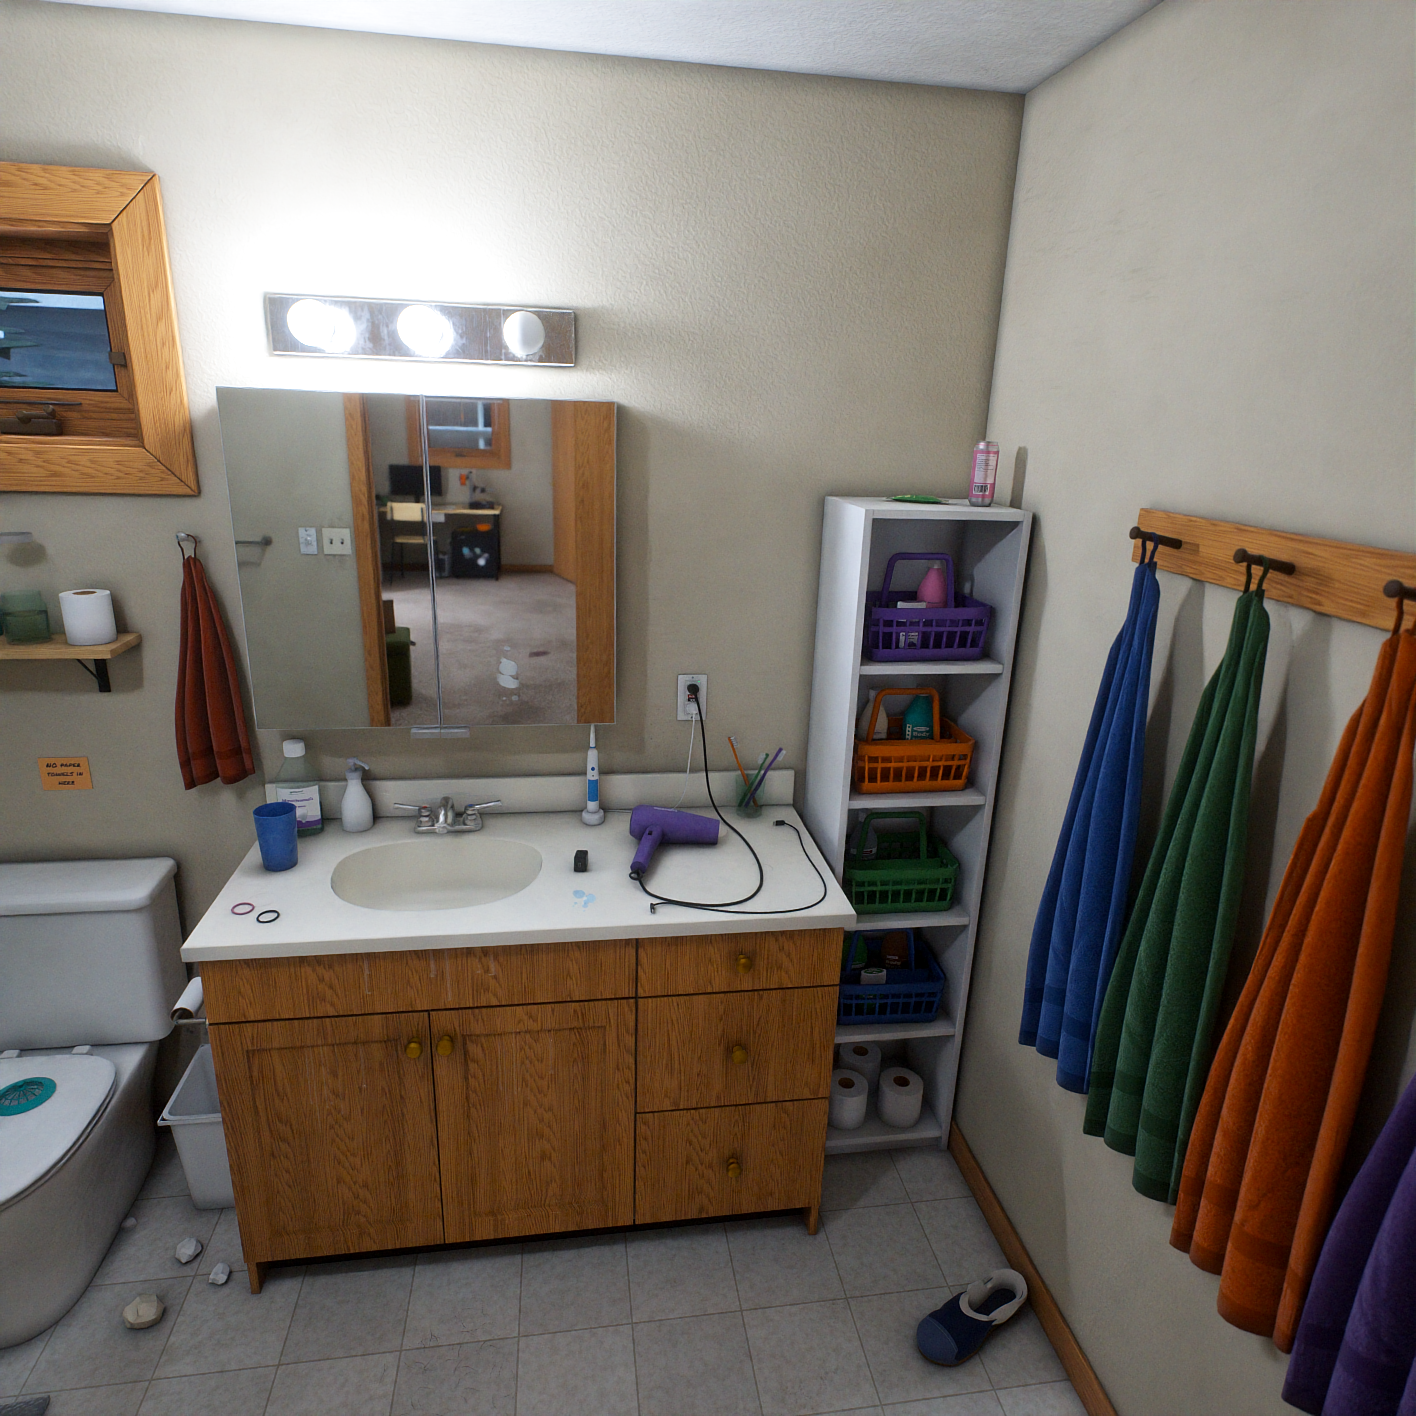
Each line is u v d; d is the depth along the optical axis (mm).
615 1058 1906
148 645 2031
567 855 2053
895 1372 1853
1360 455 1157
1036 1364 1878
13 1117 1813
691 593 2181
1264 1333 1245
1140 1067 1510
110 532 1951
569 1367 1840
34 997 2031
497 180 1865
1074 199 1787
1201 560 1421
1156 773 1566
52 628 1990
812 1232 2155
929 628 2007
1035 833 1973
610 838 2142
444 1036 1827
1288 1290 1180
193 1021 1776
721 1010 1910
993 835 2167
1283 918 1194
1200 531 1422
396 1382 1800
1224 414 1393
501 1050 1860
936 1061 2438
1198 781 1342
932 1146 2434
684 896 1897
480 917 1792
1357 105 1154
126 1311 1883
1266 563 1222
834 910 1864
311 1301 1956
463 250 1893
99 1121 1882
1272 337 1297
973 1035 2290
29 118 1719
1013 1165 2094
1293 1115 1169
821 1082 2005
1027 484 1984
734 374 2047
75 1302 1930
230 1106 1803
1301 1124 1169
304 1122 1841
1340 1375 1100
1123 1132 1547
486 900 2128
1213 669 1425
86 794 2107
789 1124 2026
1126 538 1639
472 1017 1826
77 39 1695
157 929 2068
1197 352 1450
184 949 1663
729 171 1924
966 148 1980
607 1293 1997
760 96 1891
